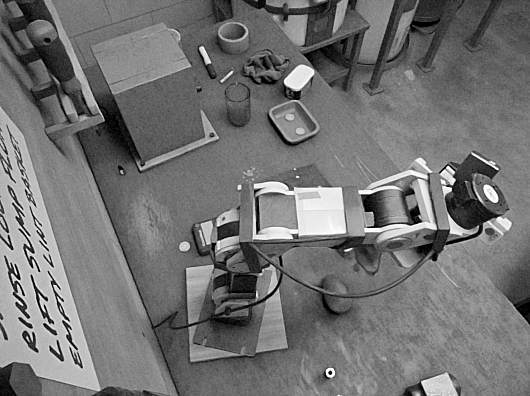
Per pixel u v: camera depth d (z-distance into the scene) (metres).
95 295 0.419
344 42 2.216
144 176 1.015
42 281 0.289
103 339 0.375
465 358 0.806
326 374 0.767
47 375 0.231
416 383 0.784
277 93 1.156
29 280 0.267
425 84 2.393
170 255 0.911
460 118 2.265
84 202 0.601
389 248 0.505
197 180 1.010
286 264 0.902
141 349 0.523
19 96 0.494
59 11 1.856
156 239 0.930
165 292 0.869
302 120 1.102
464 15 2.708
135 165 1.031
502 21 2.680
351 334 0.828
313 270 0.895
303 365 0.799
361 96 2.343
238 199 0.983
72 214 0.485
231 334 0.805
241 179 1.012
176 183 1.005
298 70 1.130
